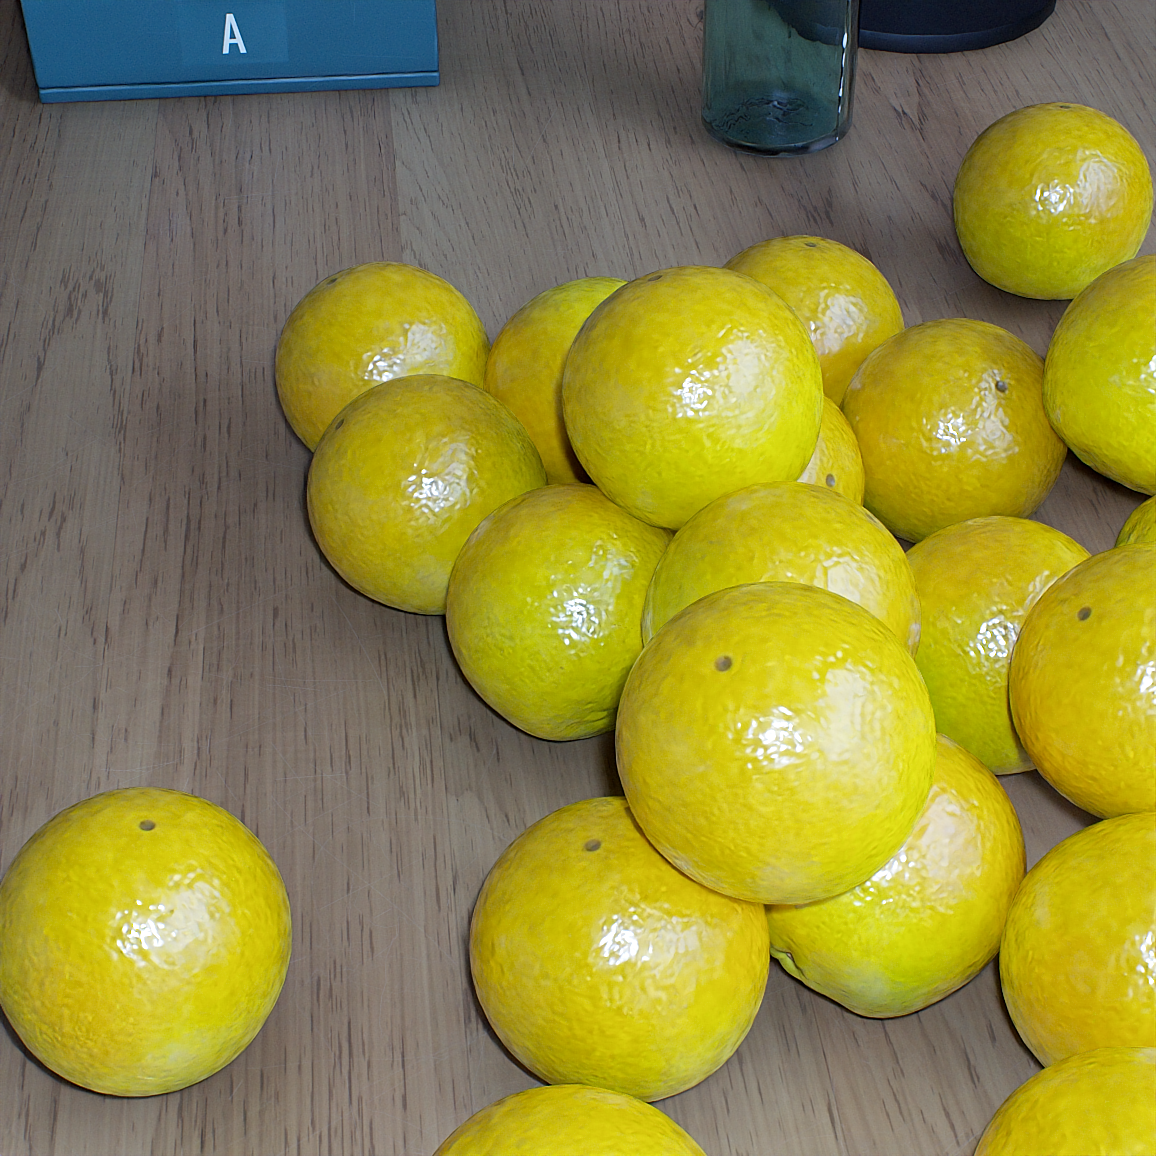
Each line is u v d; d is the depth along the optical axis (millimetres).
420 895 595
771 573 548
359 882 599
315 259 862
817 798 460
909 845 516
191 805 528
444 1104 540
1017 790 624
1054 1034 504
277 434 768
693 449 578
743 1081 545
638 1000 495
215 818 527
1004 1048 552
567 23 1030
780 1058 550
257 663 672
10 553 716
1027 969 509
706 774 464
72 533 724
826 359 709
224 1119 538
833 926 518
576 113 958
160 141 942
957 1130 532
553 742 642
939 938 518
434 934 584
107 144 940
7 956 509
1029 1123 456
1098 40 1009
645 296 589
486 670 609
